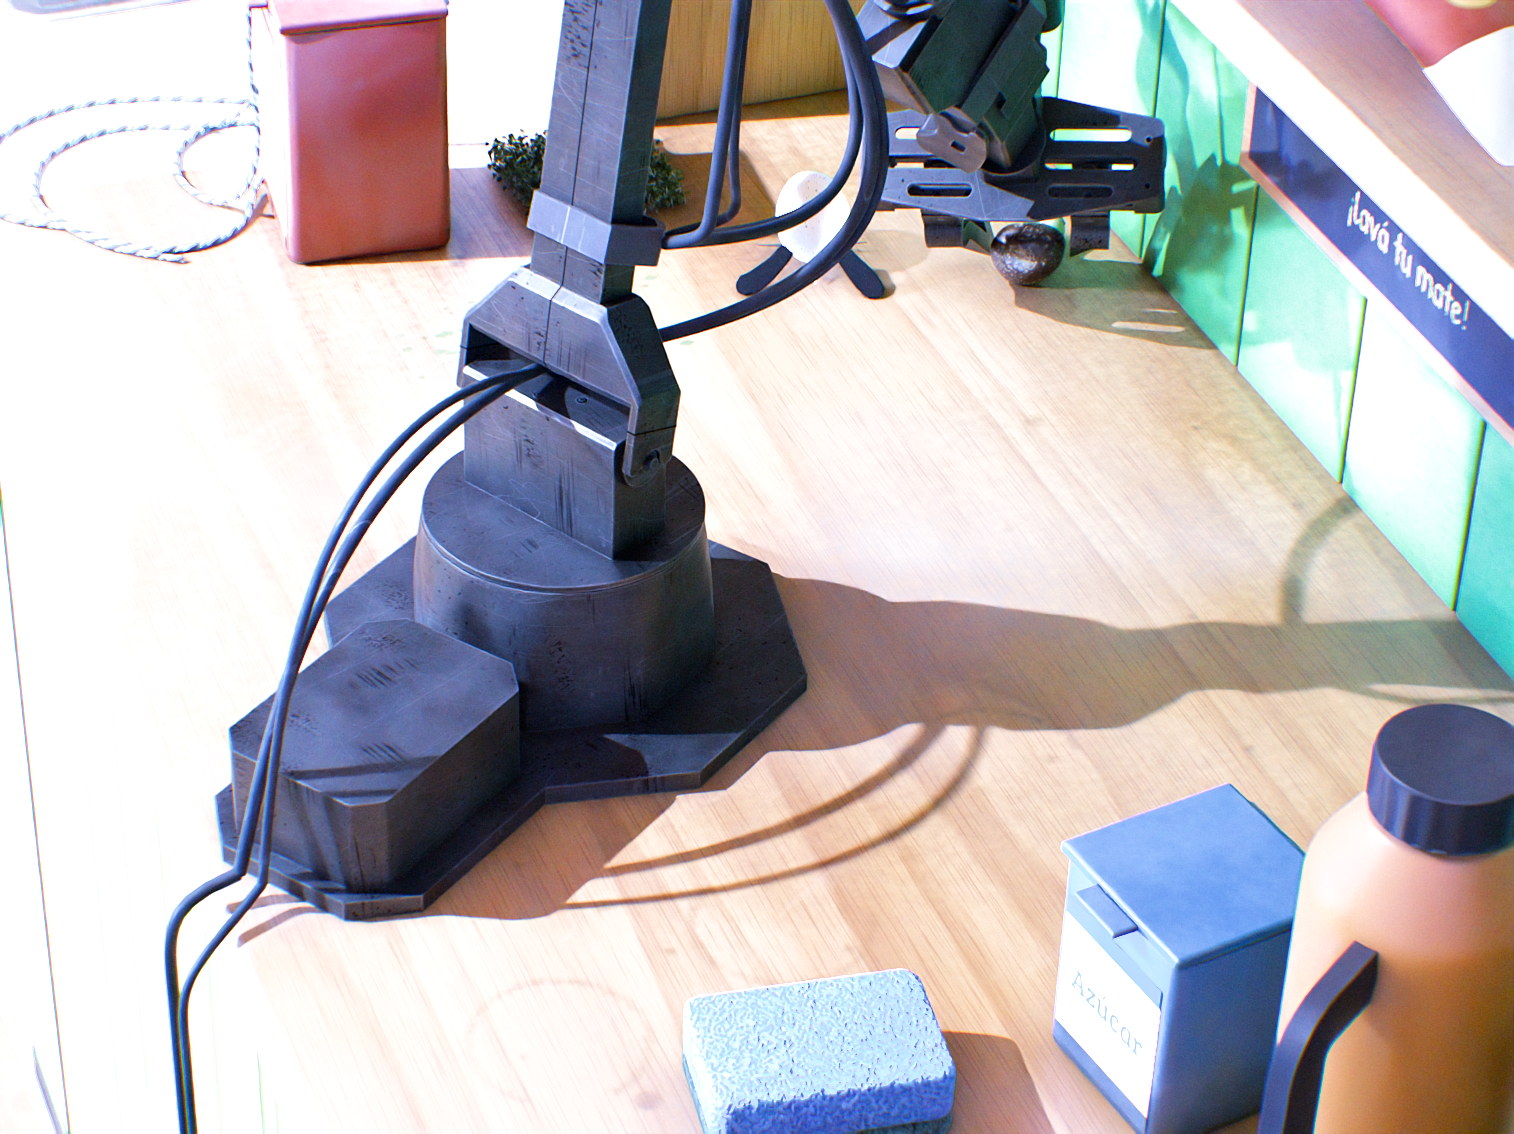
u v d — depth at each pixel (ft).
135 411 6.086
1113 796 5.368
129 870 6.355
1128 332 6.372
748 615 5.638
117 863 6.473
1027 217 6.153
